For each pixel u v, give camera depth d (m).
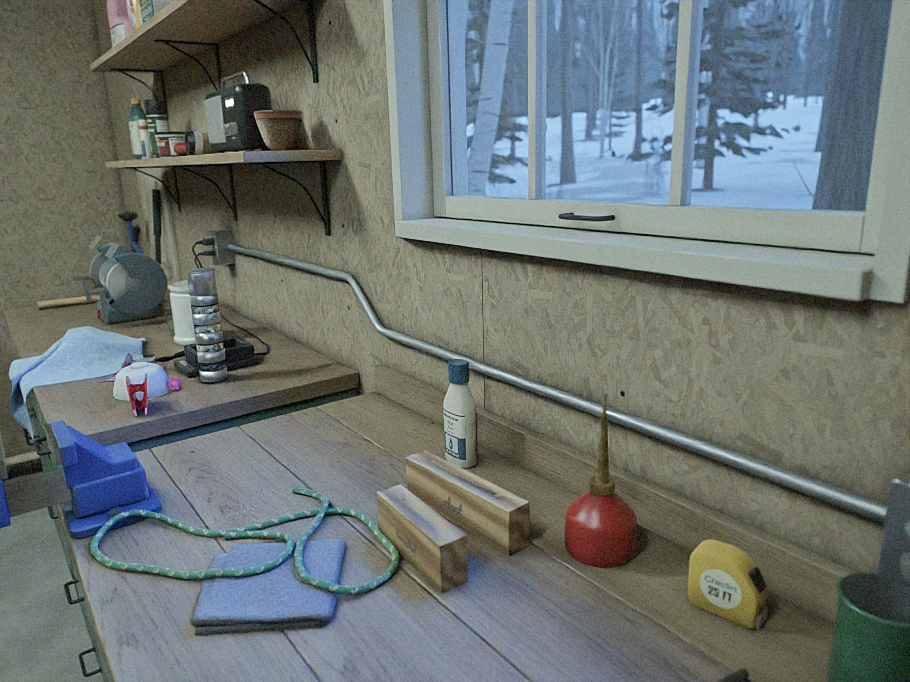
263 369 1.623
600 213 0.984
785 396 0.740
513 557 0.854
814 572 0.724
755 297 0.748
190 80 2.225
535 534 0.905
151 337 1.964
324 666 0.680
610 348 0.935
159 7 1.944
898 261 0.616
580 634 0.714
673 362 0.853
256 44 1.735
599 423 0.979
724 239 0.831
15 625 2.135
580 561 0.838
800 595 0.742
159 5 1.943
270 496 1.031
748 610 0.707
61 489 0.944
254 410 1.447
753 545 0.779
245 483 1.076
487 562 0.846
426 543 0.798
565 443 1.046
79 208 3.346
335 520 0.956
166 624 0.750
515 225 1.131
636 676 0.654
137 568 0.845
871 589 0.632
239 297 2.214
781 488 0.764
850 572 0.705
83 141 3.300
